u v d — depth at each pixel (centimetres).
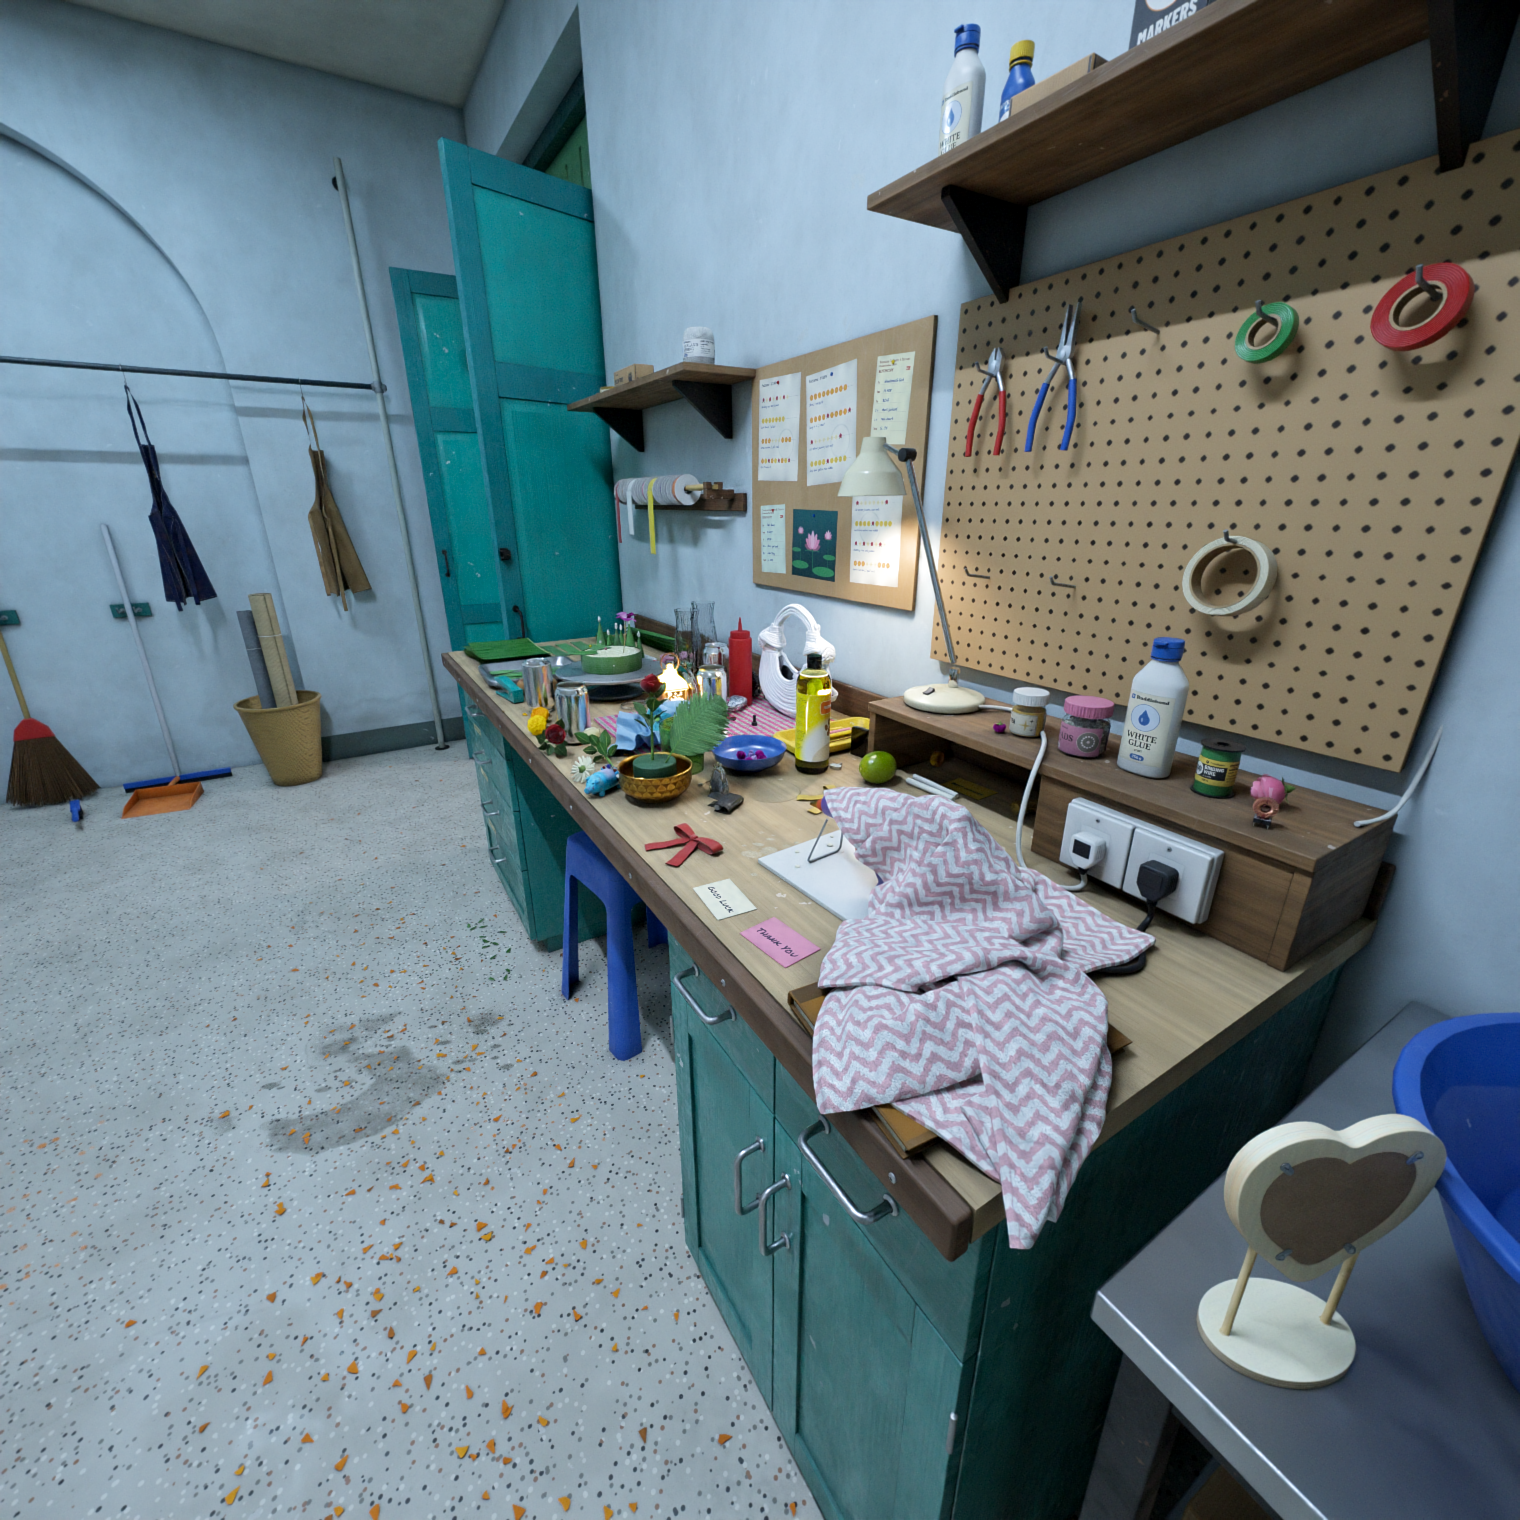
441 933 225.0
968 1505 68.6
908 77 114.3
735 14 148.1
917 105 113.8
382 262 326.1
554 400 232.7
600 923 221.5
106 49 266.3
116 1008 193.2
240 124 289.7
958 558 120.9
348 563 344.1
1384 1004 82.2
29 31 256.1
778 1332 92.7
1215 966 72.6
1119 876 82.7
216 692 354.3
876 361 130.5
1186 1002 67.5
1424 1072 50.9
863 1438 77.9
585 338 235.3
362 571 347.8
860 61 122.1
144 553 324.7
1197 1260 52.5
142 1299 123.0
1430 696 73.6
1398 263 68.2
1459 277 62.8
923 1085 54.0
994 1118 51.0
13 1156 150.1
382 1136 153.1
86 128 269.2
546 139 276.2
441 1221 135.0
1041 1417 72.8
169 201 285.6
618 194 208.5
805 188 139.6
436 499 331.9
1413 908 78.2
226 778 353.4
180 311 307.6
